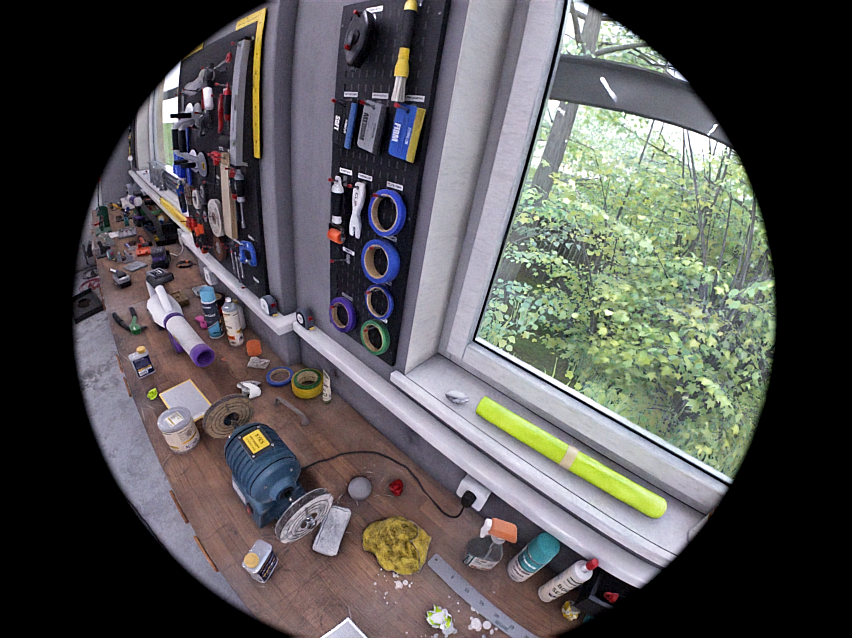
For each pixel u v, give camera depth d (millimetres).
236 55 756
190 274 1828
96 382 1989
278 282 1112
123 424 1789
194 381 1143
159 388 1075
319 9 651
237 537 725
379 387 943
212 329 1346
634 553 592
